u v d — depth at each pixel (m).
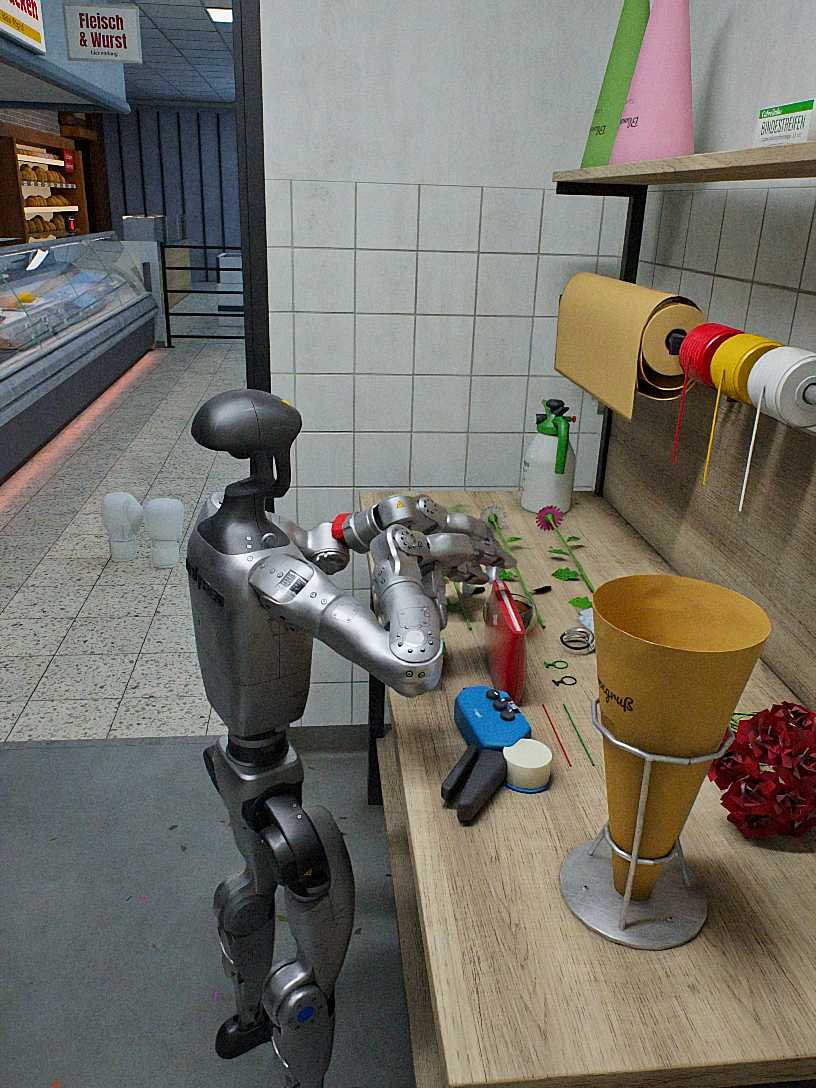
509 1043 0.710
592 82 1.937
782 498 1.268
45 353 5.331
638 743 0.751
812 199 1.266
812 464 1.190
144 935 1.904
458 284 2.075
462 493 2.066
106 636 3.187
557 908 0.849
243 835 1.459
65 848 2.149
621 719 0.754
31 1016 1.707
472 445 2.233
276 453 1.095
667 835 0.803
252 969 1.577
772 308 1.381
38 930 1.907
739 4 1.476
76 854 2.131
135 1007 1.734
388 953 1.880
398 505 1.300
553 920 0.835
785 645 1.264
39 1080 1.584
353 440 2.195
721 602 0.802
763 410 1.061
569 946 0.806
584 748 1.104
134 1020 1.706
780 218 1.354
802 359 0.996
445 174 1.978
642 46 1.460
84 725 2.650
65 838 2.182
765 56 1.393
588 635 1.350
